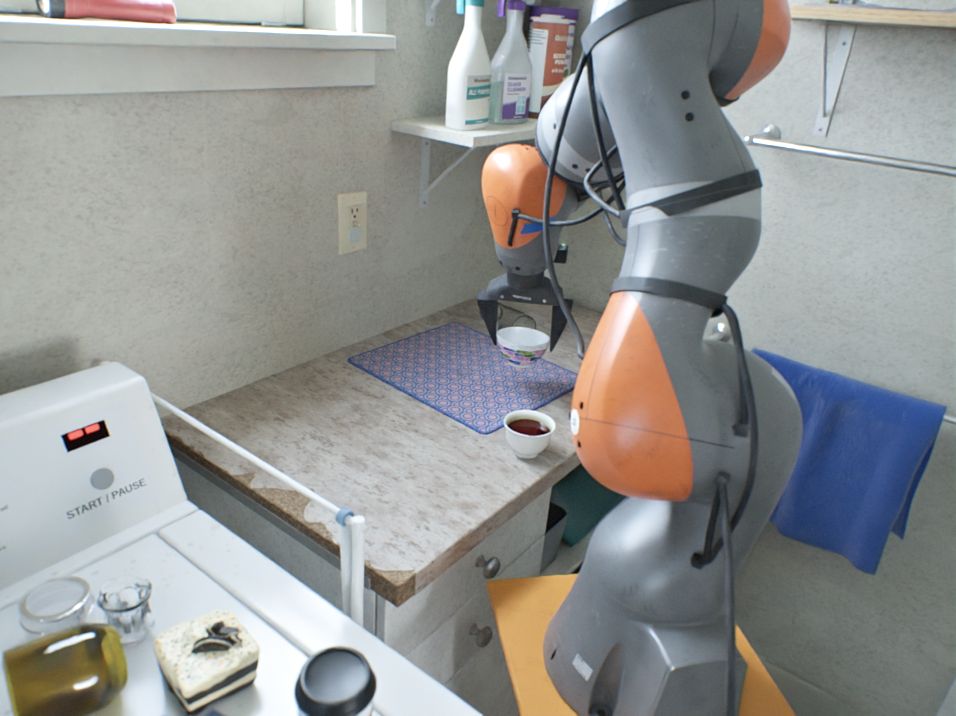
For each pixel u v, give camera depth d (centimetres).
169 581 81.1
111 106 96.9
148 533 88.5
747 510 75.4
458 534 97.6
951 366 134.9
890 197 132.6
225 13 117.2
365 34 121.2
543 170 104.9
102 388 88.0
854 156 123.7
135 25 92.0
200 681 65.2
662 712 77.0
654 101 70.7
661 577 78.3
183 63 101.3
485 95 133.7
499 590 102.9
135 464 89.7
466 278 173.6
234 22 122.5
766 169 144.1
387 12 128.6
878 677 162.7
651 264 72.3
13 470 79.9
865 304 140.6
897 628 156.5
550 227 110.2
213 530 89.5
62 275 98.9
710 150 70.5
